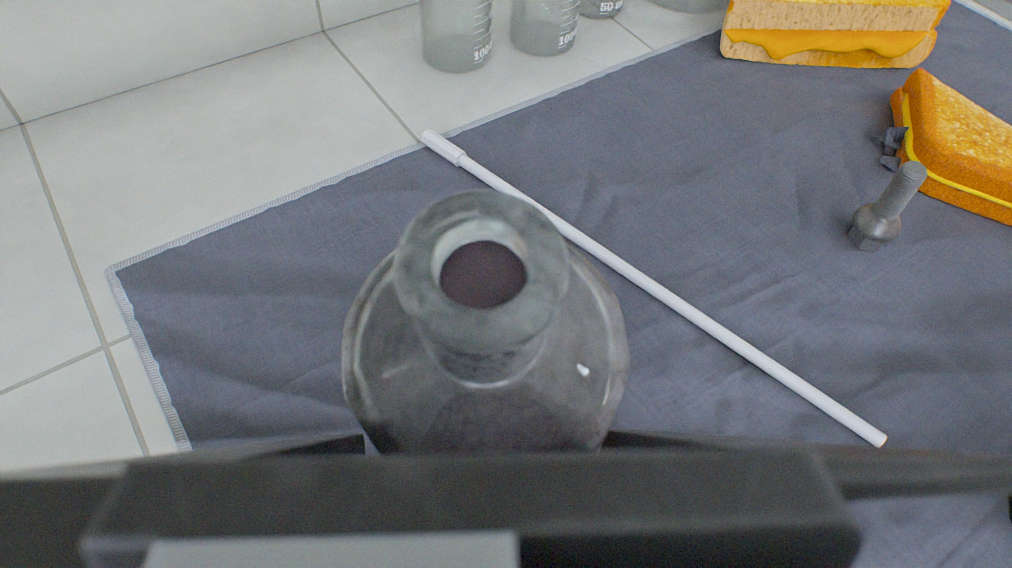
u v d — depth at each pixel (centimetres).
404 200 38.4
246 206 37.5
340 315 33.4
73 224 35.9
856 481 5.4
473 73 46.3
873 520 28.7
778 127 44.6
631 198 39.7
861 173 42.3
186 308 33.1
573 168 41.0
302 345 32.2
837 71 49.1
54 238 35.3
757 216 39.4
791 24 46.7
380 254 35.9
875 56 48.7
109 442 28.8
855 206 40.5
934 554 28.0
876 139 44.3
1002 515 29.2
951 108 41.8
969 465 5.6
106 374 30.7
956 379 33.3
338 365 31.6
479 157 41.0
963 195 40.2
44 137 39.9
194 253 35.2
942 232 39.6
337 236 36.5
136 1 39.5
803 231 38.9
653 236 38.0
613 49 49.1
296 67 45.5
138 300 33.2
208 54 44.3
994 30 54.2
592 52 48.7
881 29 47.0
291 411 30.1
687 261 37.0
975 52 52.0
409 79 45.4
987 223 40.4
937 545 28.2
